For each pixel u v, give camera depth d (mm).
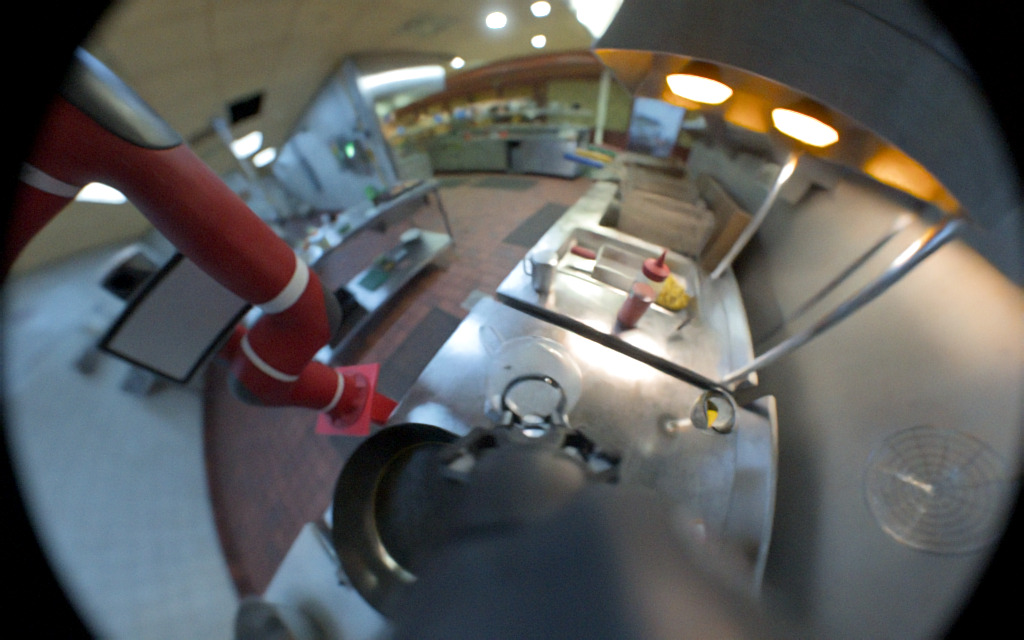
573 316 487
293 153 2935
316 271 2396
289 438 1072
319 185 3586
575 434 161
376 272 1714
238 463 856
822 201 196
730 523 193
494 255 2157
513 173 4219
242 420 1103
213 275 96
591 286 542
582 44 1579
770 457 192
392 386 1349
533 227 2470
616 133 3823
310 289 237
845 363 141
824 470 119
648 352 420
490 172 4439
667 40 67
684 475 274
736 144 546
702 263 578
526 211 2789
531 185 3540
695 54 65
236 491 712
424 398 399
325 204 4442
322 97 1407
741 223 401
